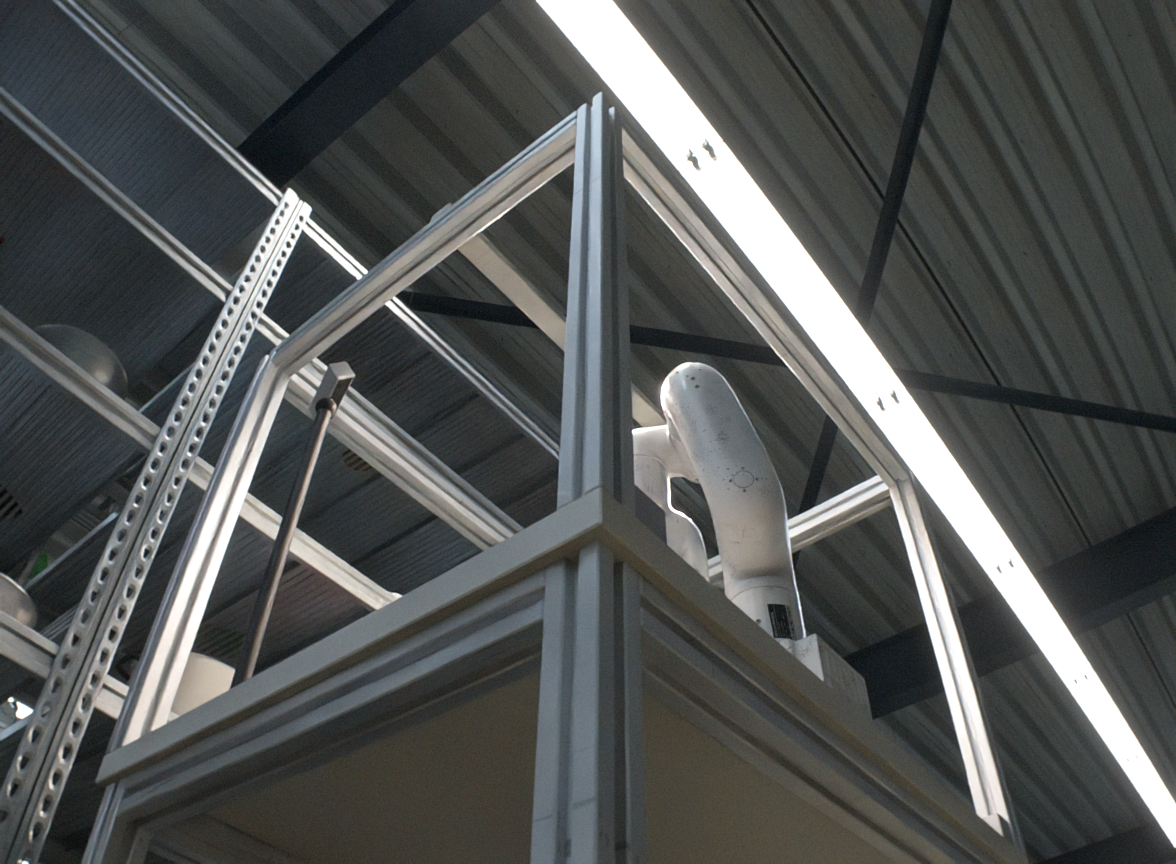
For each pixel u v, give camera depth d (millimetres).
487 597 667
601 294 814
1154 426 4785
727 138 4120
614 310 834
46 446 1335
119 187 1806
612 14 3115
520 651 652
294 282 1962
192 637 1053
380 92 3395
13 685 1091
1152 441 5122
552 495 2372
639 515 671
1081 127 3995
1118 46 3736
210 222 1864
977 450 5150
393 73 3346
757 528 988
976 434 5136
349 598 1555
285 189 4303
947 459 4460
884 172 4171
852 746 808
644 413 1502
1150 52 3740
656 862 977
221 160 1723
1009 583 5027
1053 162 4122
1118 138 4026
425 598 700
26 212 1475
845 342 4048
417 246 1260
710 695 670
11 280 1566
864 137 4085
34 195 1452
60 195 1455
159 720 964
